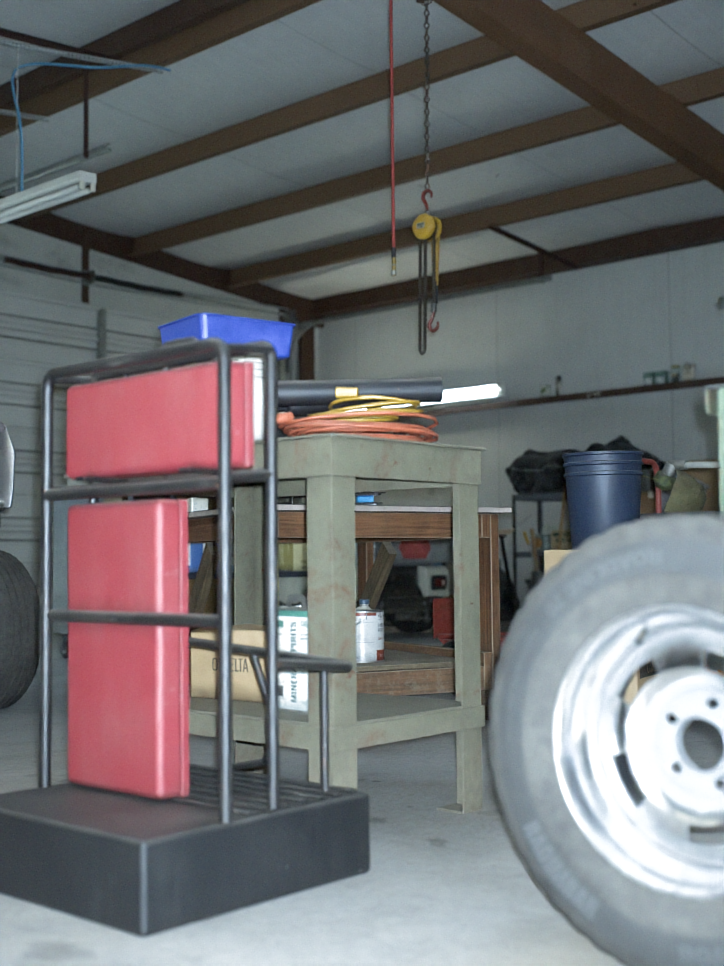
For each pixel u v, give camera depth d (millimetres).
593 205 10403
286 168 10355
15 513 11158
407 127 9423
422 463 2899
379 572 5303
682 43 7930
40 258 11529
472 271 12836
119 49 7973
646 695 1845
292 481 3499
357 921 2086
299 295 14185
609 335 11960
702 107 8823
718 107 8815
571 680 1866
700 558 1715
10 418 11165
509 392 12727
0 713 5056
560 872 1843
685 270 11455
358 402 2992
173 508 2368
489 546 4688
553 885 1855
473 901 2202
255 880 2182
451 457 2983
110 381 2470
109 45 8162
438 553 10013
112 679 2415
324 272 13224
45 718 2514
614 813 1864
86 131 7904
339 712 2656
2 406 11105
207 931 2038
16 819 2246
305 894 2259
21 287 11361
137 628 2369
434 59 8268
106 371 2609
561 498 11963
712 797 1794
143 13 7867
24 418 11273
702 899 1709
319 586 2684
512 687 1914
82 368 2470
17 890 2234
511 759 1909
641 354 11722
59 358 11588
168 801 2343
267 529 2264
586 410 12112
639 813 1843
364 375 14057
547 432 12400
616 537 1816
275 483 2269
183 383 2315
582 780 1883
